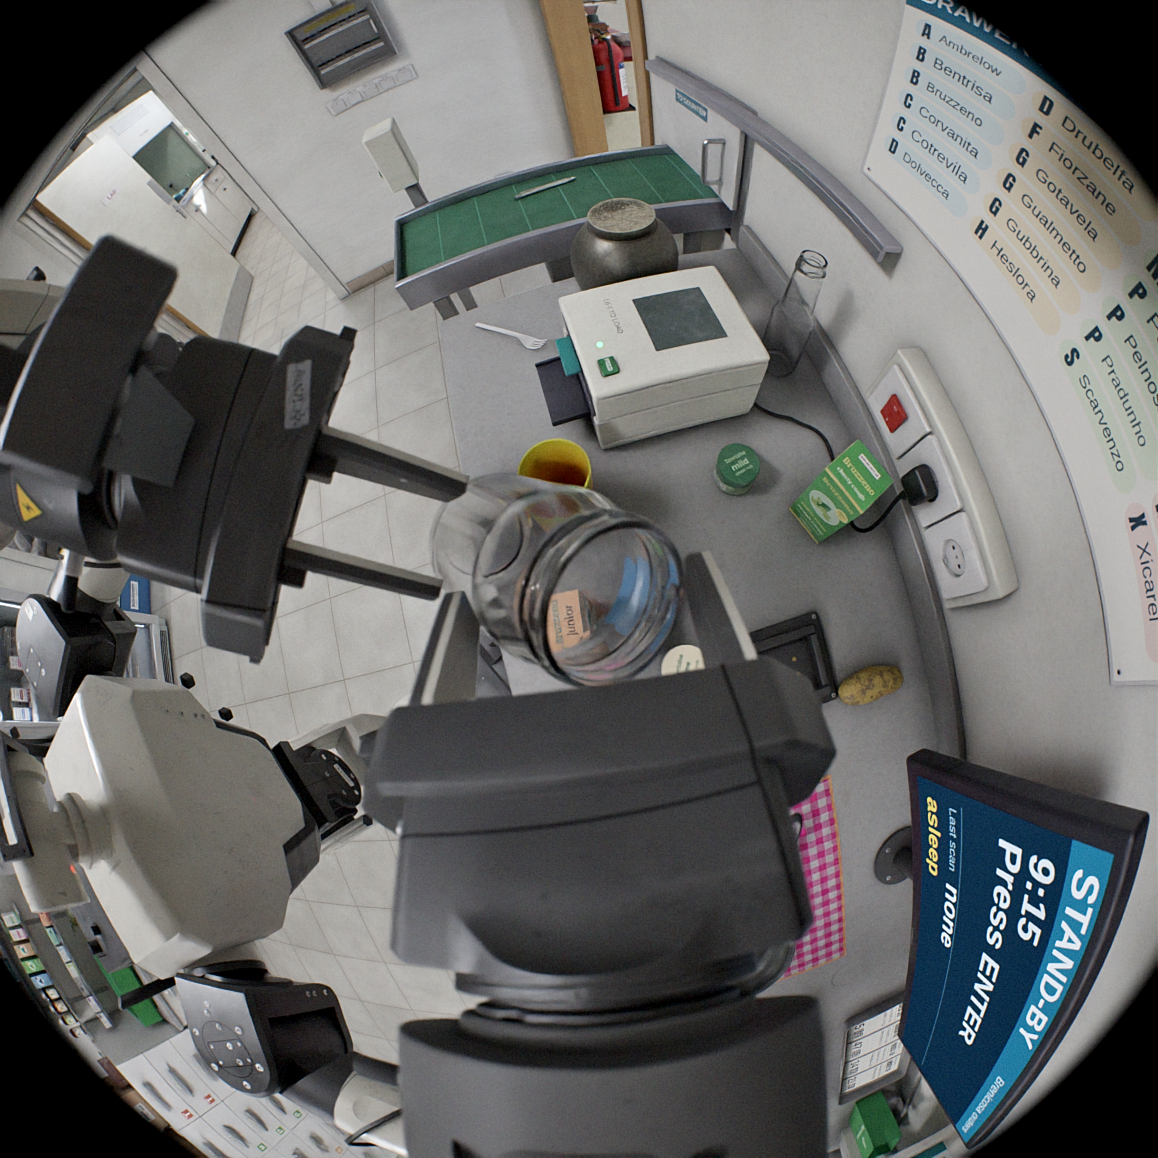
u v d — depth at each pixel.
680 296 0.483
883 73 0.126
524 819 0.083
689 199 0.632
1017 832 0.164
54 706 0.185
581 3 0.538
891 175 0.235
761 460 0.590
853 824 0.498
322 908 1.478
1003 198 0.128
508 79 0.949
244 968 0.187
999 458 0.299
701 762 0.084
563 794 0.086
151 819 0.188
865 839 0.491
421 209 0.698
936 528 0.394
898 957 0.432
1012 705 0.334
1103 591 0.182
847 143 0.259
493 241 0.666
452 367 0.679
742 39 0.230
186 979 0.135
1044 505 0.250
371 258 1.765
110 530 0.098
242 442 0.111
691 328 0.474
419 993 1.362
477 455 0.646
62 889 0.073
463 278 0.690
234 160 0.787
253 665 1.683
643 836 0.077
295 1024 0.177
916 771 0.322
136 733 0.218
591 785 0.086
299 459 0.121
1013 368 0.234
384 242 1.696
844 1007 0.428
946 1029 0.160
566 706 0.099
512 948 0.061
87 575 0.227
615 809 0.082
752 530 0.579
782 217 0.484
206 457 0.105
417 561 1.630
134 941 0.129
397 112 0.968
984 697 0.392
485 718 0.100
